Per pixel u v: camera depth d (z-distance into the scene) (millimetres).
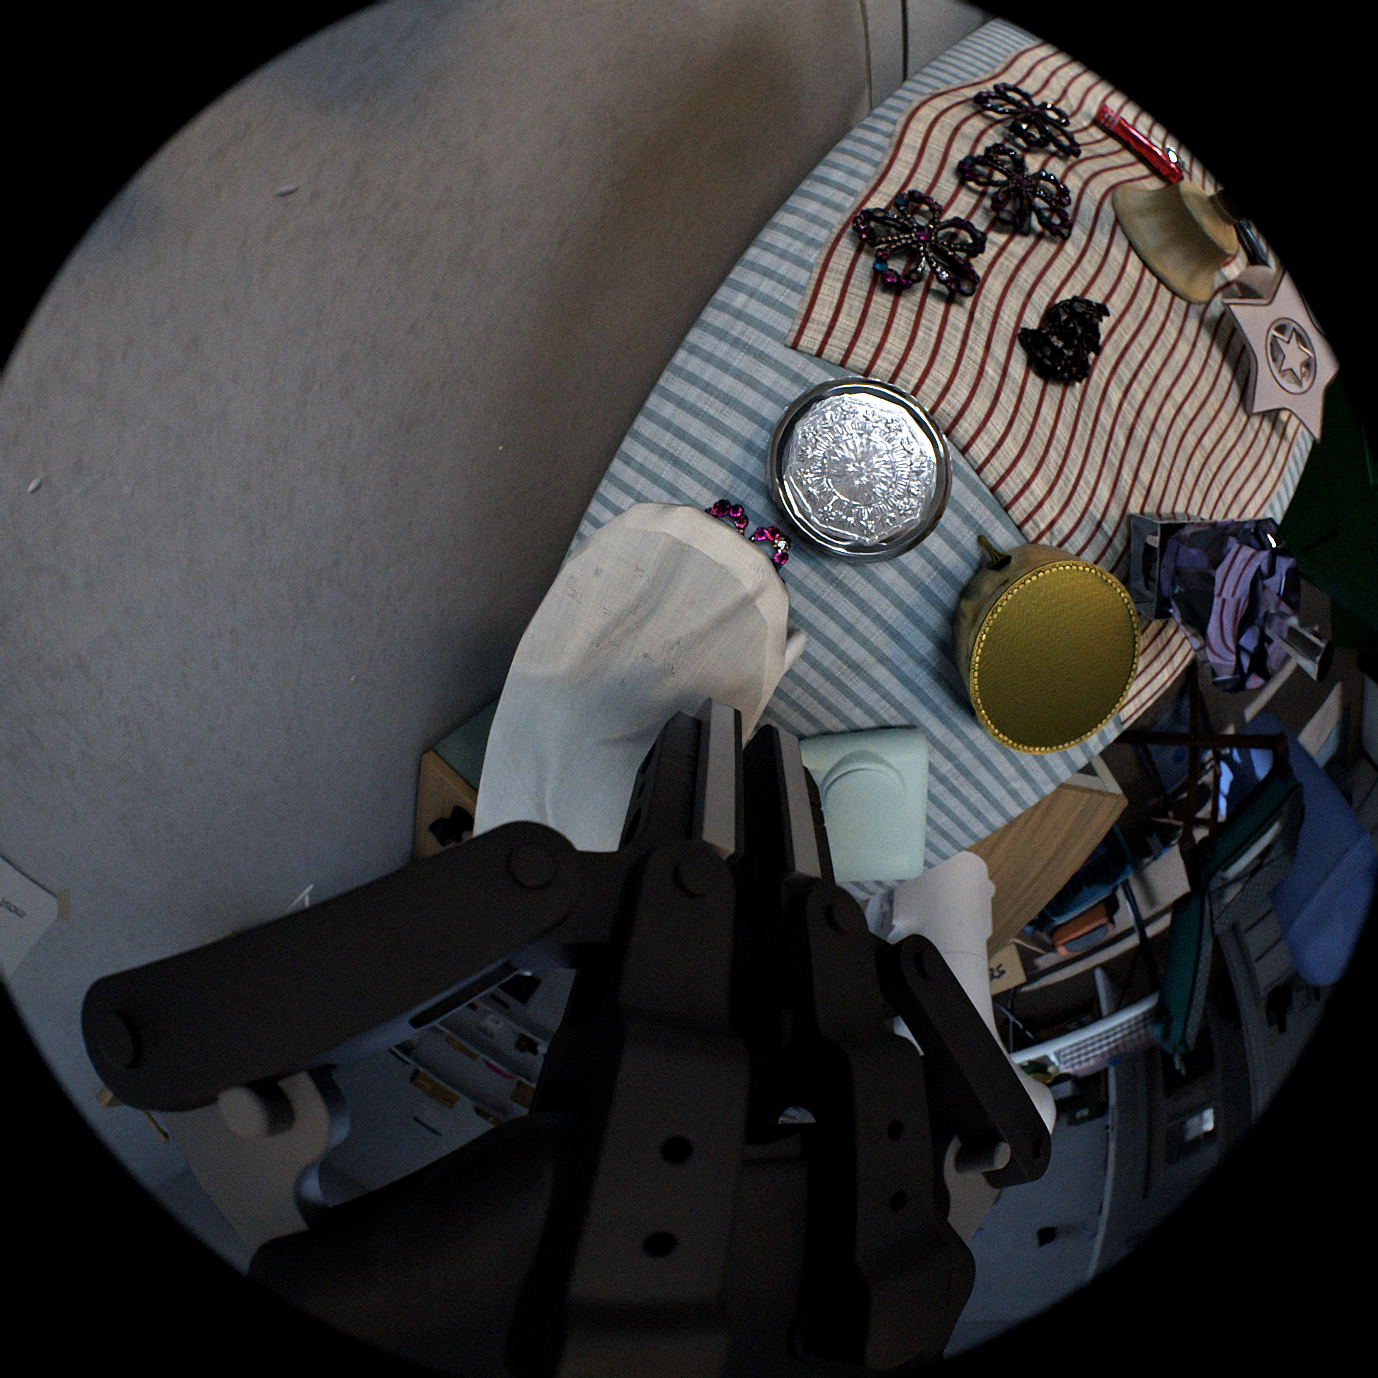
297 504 178
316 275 85
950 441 150
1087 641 123
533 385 294
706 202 222
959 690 201
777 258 134
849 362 150
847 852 233
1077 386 104
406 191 80
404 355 172
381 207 79
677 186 187
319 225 63
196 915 203
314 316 103
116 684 92
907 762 200
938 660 199
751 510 203
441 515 319
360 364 151
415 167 69
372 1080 1231
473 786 601
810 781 81
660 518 118
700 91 91
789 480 159
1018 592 131
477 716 691
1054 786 197
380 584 304
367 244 93
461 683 591
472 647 550
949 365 131
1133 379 82
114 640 84
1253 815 245
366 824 550
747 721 135
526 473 386
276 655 229
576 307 252
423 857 830
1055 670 135
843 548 163
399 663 406
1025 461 136
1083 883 882
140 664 108
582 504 547
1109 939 1071
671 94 89
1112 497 120
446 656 497
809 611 216
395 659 394
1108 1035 438
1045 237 67
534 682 163
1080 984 1252
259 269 57
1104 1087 656
